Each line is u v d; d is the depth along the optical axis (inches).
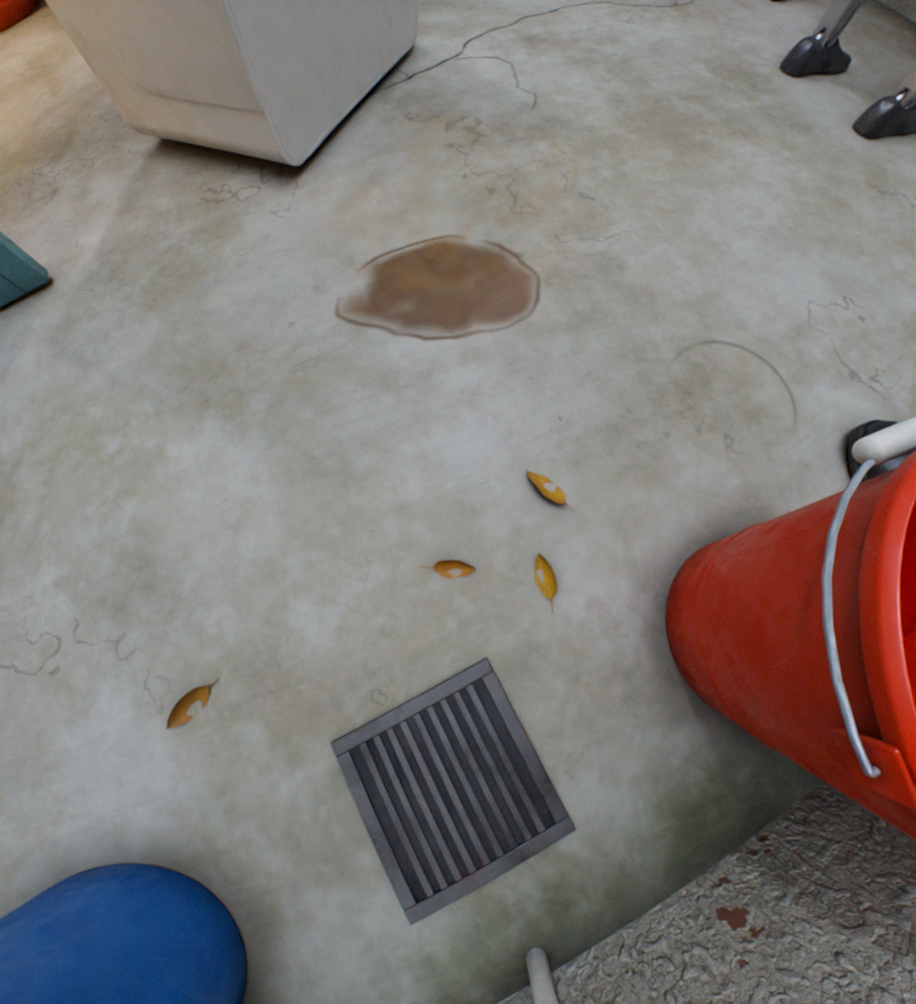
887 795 5.67
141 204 22.73
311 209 22.12
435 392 18.29
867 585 6.29
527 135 24.07
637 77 26.37
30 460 17.47
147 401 18.34
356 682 14.60
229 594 15.59
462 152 23.55
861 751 5.85
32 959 8.00
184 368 18.87
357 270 20.60
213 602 15.49
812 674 7.54
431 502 16.70
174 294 20.35
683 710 14.19
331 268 20.67
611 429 17.67
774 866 11.38
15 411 18.31
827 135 24.64
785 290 20.17
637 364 18.70
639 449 17.37
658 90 25.86
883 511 6.60
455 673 14.69
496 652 14.90
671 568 15.79
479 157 23.38
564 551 16.04
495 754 13.80
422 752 13.83
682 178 22.84
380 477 17.06
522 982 11.61
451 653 14.90
